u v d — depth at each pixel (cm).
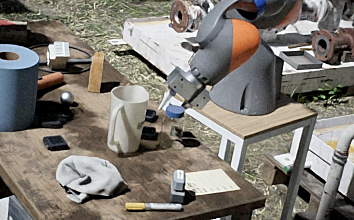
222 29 213.5
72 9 569.2
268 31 507.1
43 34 287.6
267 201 373.4
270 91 273.3
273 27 264.7
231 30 213.5
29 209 191.5
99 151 217.3
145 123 236.6
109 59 497.4
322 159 378.7
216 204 202.2
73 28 534.1
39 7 562.4
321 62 484.1
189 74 220.9
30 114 222.0
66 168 200.5
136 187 203.6
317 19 522.8
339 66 493.5
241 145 258.1
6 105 215.4
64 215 187.5
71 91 248.5
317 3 521.5
